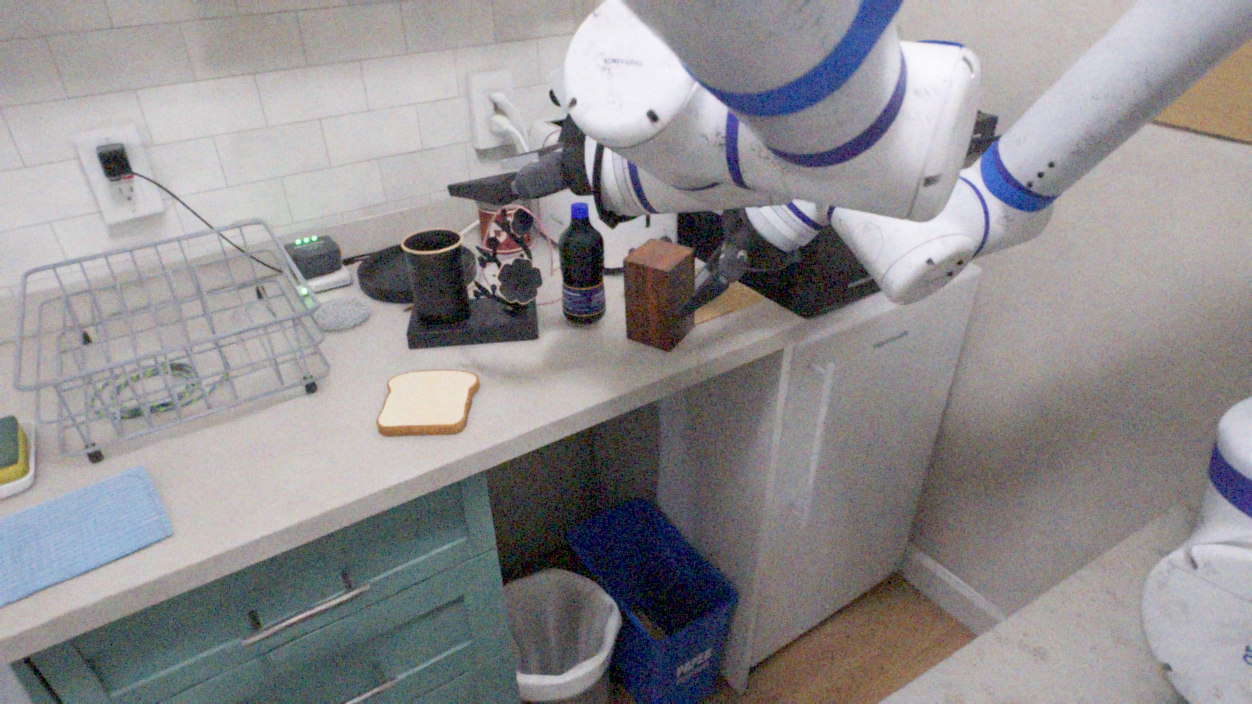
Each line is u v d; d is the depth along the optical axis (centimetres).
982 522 154.8
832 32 27.8
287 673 81.9
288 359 91.8
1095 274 119.5
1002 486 147.7
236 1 97.8
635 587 171.9
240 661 77.5
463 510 86.0
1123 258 115.1
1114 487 127.9
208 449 80.4
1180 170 104.8
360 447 80.5
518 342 98.8
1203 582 50.9
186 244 107.8
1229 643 50.4
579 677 121.6
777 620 149.4
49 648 65.0
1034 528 144.4
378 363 94.7
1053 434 134.7
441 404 84.8
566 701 125.7
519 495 171.4
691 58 28.2
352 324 101.3
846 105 33.5
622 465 165.7
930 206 41.7
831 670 157.4
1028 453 140.4
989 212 77.2
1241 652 49.8
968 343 144.1
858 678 155.7
